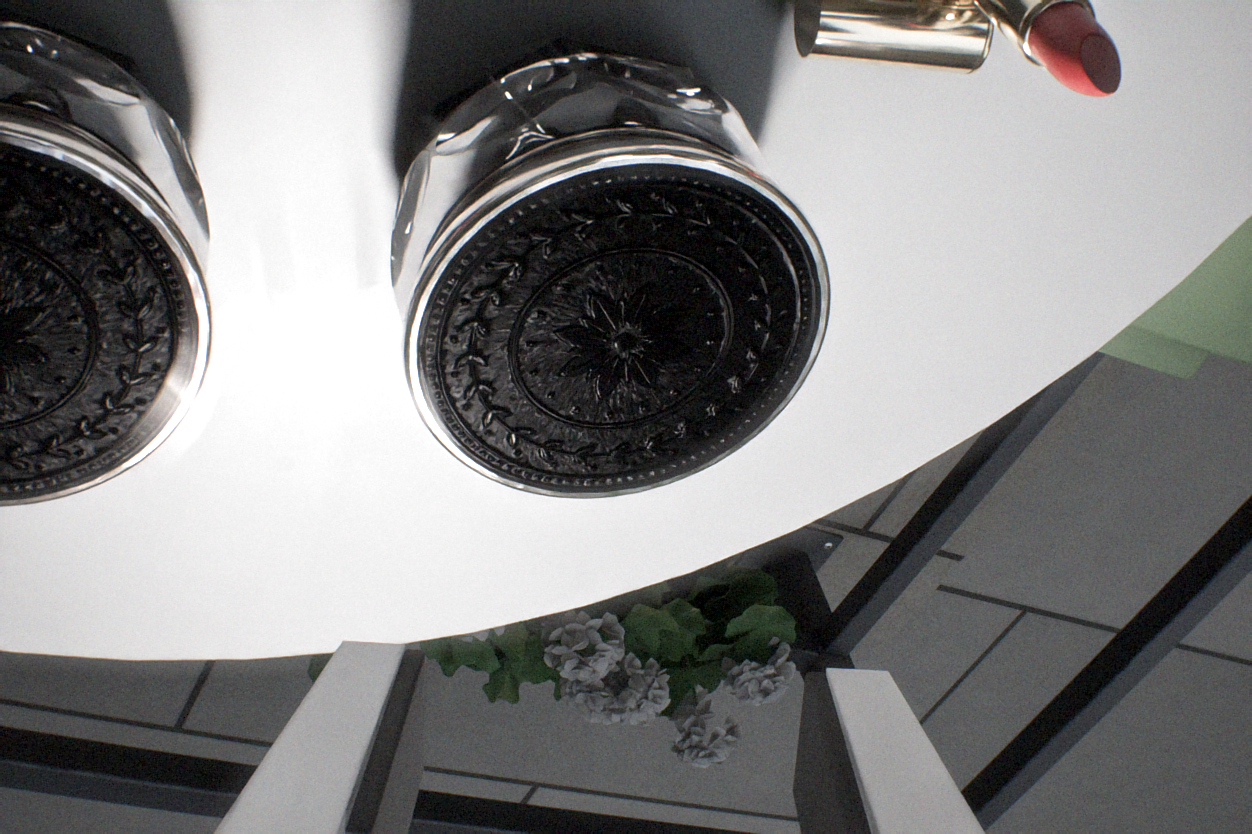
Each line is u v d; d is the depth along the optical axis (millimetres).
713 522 428
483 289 284
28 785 945
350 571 408
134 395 282
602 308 294
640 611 1148
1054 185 373
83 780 954
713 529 430
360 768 115
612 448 321
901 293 386
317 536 396
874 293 384
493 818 1105
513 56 315
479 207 274
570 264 285
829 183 357
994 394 419
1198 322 828
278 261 336
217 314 341
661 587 1148
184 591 399
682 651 1216
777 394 321
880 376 404
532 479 322
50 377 274
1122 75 354
